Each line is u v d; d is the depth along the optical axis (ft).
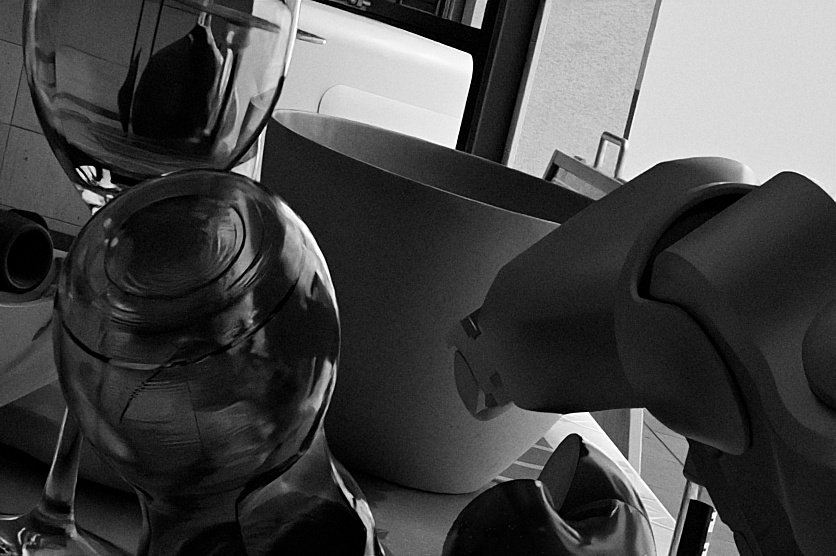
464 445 2.697
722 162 1.814
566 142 12.890
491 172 3.112
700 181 1.748
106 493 2.296
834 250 1.463
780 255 1.466
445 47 11.773
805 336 1.406
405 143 3.097
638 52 12.865
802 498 1.396
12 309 1.868
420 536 2.528
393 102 11.612
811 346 1.390
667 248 1.532
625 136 12.930
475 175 3.116
